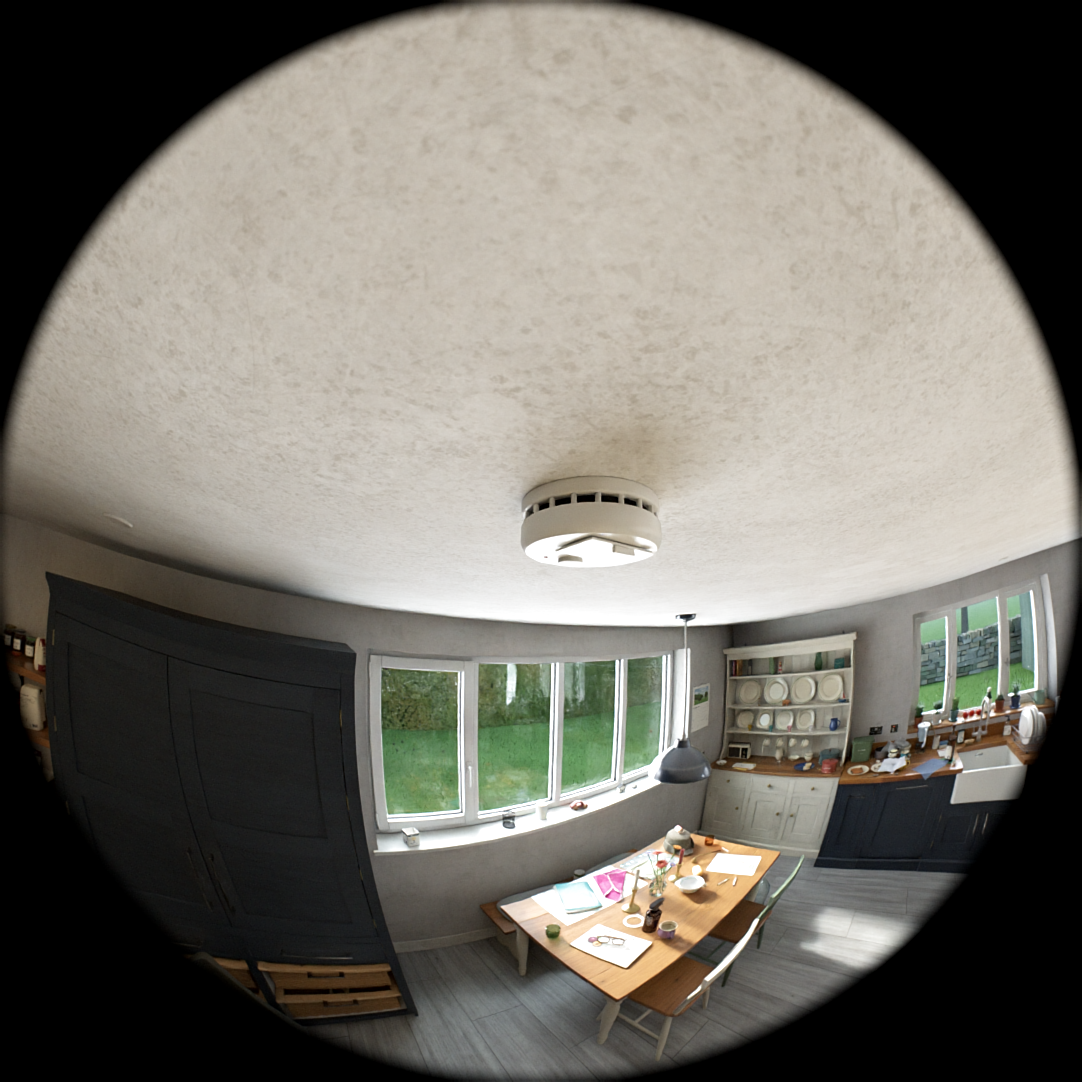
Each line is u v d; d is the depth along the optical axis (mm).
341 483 256
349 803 756
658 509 275
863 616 2066
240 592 1161
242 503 287
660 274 91
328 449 204
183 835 335
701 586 714
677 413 169
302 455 208
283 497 278
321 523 352
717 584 693
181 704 536
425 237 78
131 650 457
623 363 138
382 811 1356
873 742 1593
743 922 732
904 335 70
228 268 61
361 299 99
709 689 2816
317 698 816
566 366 143
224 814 489
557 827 1704
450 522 347
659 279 93
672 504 289
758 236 64
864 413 132
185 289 57
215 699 625
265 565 637
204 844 374
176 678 551
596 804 1948
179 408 126
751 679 2895
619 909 961
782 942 561
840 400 129
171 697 519
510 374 149
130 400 96
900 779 964
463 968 798
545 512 253
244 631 846
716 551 434
